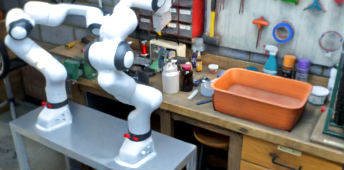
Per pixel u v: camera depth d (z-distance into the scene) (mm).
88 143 1972
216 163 2742
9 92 3166
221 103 1878
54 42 3301
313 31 2017
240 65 2360
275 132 1747
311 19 1998
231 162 1969
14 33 1752
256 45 2182
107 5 2794
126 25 1486
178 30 2339
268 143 1794
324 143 1639
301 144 1674
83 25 3017
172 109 2013
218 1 2249
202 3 2312
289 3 2027
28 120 2190
